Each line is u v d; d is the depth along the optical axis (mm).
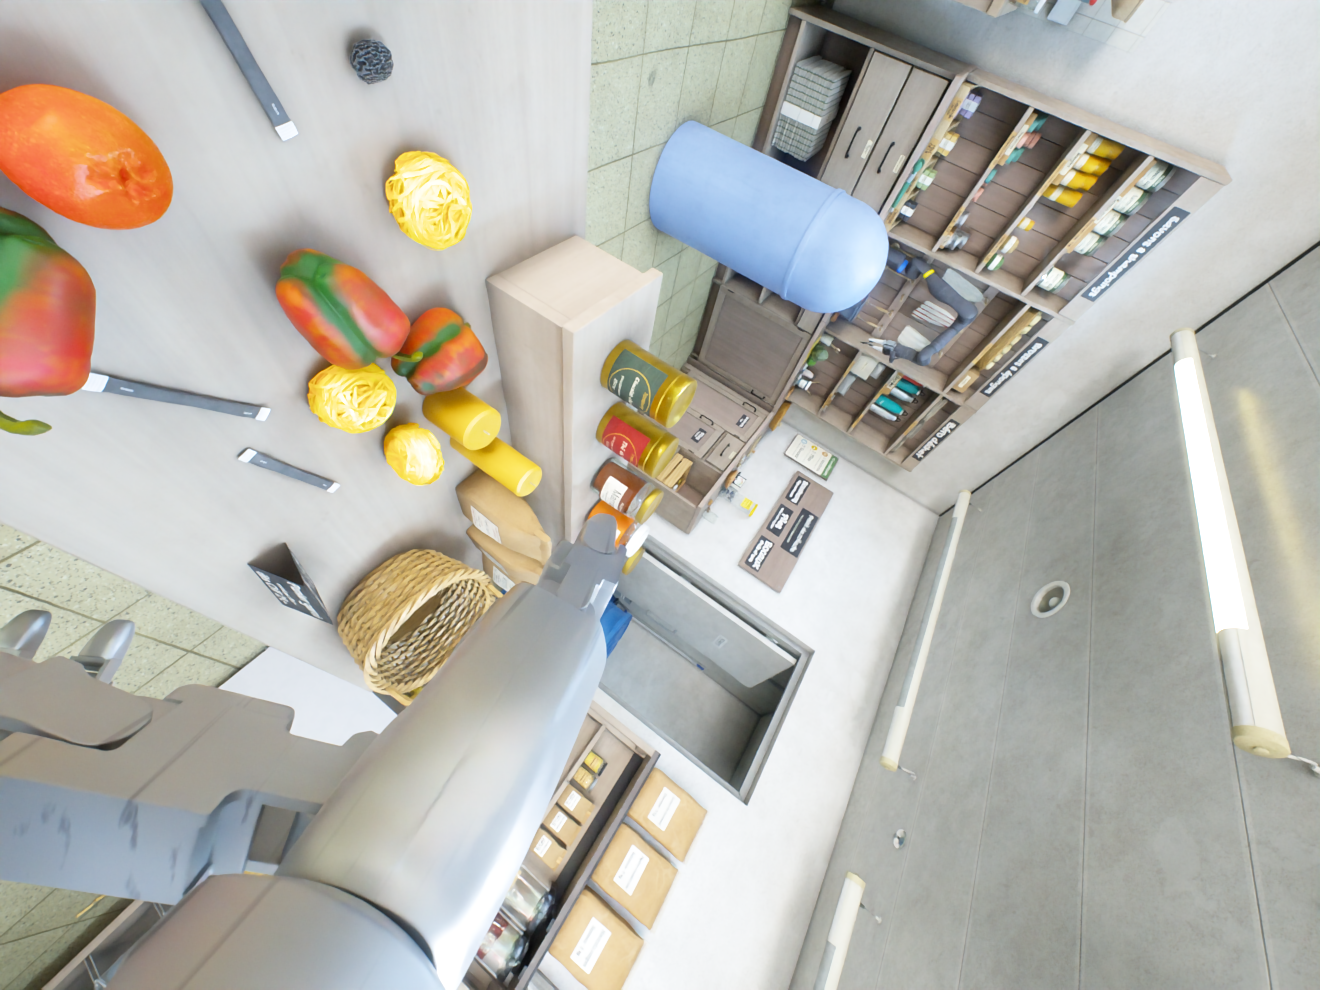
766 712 4937
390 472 567
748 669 3659
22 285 210
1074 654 1799
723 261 2090
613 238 1974
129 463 335
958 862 1702
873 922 1893
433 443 521
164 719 90
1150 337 2444
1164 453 2016
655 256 2375
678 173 1912
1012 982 1306
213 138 278
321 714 1523
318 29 290
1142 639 1581
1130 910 1166
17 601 941
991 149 2297
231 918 61
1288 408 1612
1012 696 1956
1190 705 1325
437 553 732
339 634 658
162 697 1367
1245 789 1108
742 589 3197
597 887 2177
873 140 2239
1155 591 1647
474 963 1928
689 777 2502
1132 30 1869
